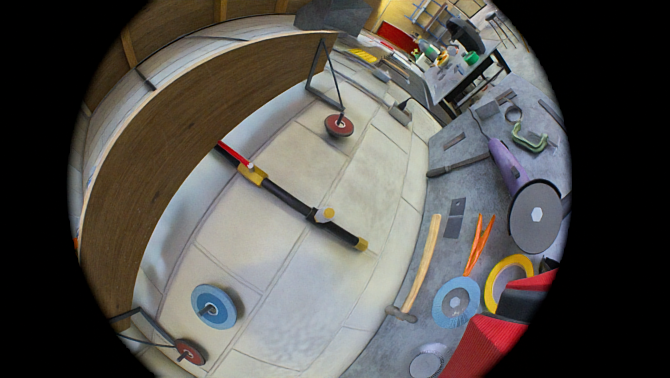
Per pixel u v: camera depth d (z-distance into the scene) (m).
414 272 0.299
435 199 0.388
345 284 0.282
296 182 0.331
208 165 0.279
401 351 0.136
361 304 0.271
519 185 0.083
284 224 0.293
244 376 0.098
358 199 0.363
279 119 0.376
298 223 0.302
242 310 0.199
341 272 0.290
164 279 0.152
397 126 0.544
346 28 1.042
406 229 0.380
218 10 0.502
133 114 0.052
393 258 0.337
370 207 0.365
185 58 0.368
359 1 0.533
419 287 0.242
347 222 0.333
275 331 0.199
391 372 0.095
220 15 0.583
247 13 0.900
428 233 0.320
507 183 0.120
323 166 0.366
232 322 0.151
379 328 0.252
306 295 0.252
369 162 0.416
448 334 0.091
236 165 0.267
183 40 0.439
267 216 0.288
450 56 0.636
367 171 0.402
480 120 0.271
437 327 0.125
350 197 0.358
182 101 0.114
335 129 0.354
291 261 0.271
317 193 0.337
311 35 0.225
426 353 0.086
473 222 0.210
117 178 0.053
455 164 0.346
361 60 0.771
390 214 0.378
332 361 0.185
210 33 0.535
